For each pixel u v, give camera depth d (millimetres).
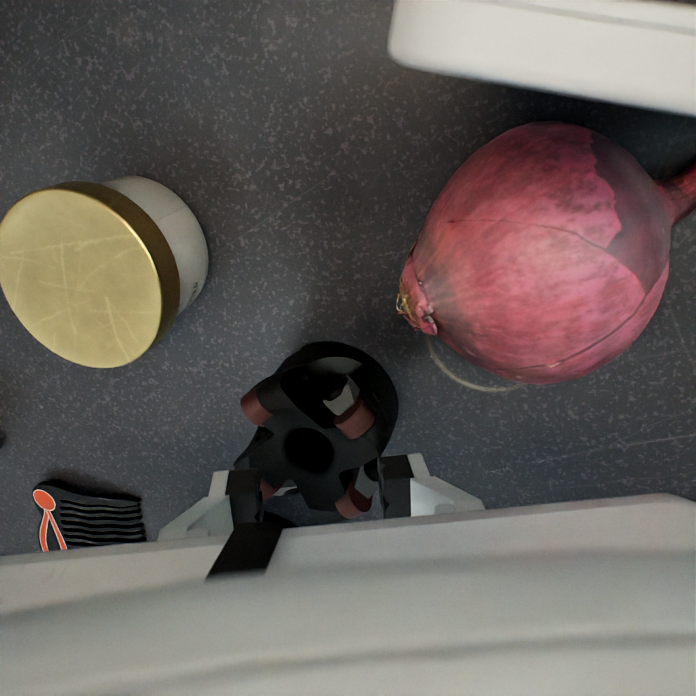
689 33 50
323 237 234
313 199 229
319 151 221
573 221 144
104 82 229
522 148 153
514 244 148
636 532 147
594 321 152
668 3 178
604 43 52
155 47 219
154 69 223
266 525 158
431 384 249
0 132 249
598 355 163
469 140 207
